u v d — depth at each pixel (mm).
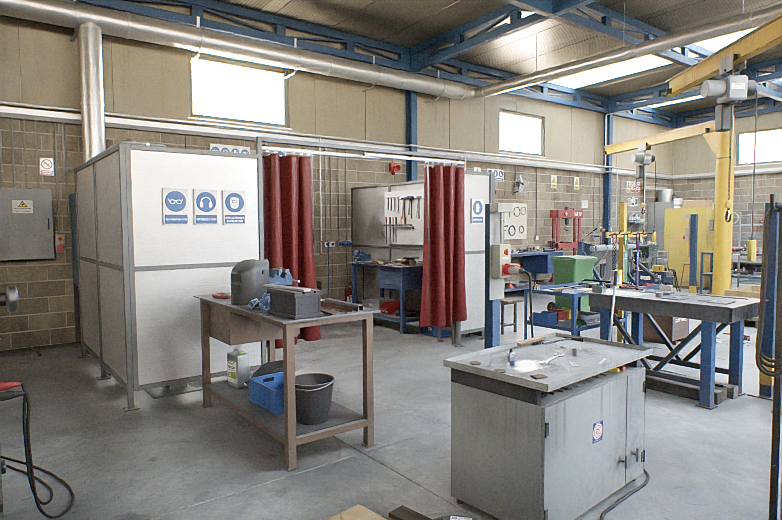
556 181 12919
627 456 2989
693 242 9866
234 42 7616
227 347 4887
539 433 2461
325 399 3535
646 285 9169
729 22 7002
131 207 4343
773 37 4924
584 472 2692
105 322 5115
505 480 2617
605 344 3289
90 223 5527
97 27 6625
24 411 2751
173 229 4563
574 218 12819
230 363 4378
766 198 14418
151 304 4483
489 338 4413
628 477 3006
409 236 8138
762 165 14484
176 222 4552
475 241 6734
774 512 2282
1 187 6319
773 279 4525
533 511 2504
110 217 4738
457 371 2814
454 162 6342
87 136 6630
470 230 6673
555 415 2498
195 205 4641
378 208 8806
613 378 2886
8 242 6380
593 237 13846
